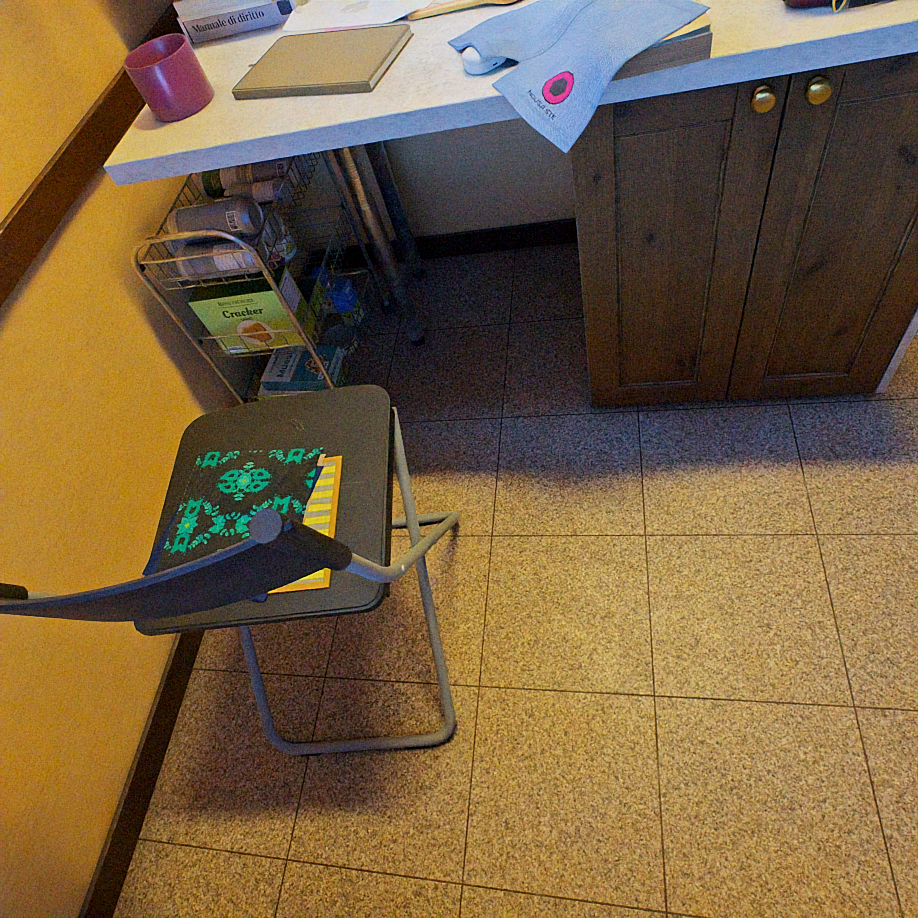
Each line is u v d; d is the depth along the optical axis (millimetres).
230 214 1113
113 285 1157
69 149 1050
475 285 1780
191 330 1373
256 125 963
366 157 1644
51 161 1024
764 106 821
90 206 1110
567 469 1383
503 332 1654
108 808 1108
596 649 1160
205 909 1070
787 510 1220
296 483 934
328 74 968
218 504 946
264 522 504
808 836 940
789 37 767
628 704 1096
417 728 1155
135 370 1206
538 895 975
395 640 1258
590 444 1405
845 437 1275
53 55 1045
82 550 1072
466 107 867
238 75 1085
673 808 997
